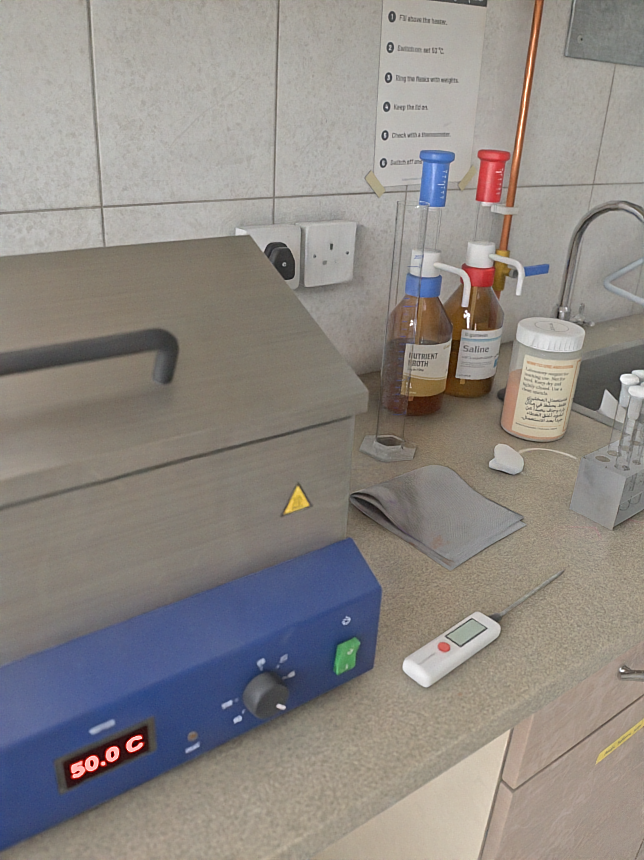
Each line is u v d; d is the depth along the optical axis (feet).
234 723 1.685
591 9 4.011
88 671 1.463
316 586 1.762
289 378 1.664
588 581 2.420
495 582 2.394
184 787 1.638
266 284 1.874
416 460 3.160
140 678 1.489
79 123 2.712
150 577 1.548
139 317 1.649
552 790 2.645
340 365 1.749
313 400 1.640
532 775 2.462
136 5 2.664
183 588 1.615
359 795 1.642
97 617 1.506
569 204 4.586
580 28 4.018
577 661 2.070
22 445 1.327
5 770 1.344
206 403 1.535
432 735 1.808
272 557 1.744
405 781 1.714
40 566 1.380
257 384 1.620
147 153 2.908
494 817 2.530
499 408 3.727
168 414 1.484
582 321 4.608
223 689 1.616
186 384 1.554
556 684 2.021
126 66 2.730
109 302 1.652
